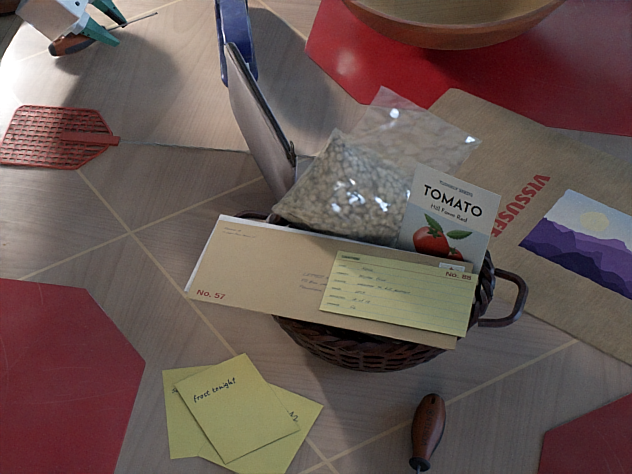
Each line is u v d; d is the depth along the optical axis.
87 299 1.306
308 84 1.511
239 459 1.145
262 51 1.568
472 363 1.191
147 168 1.441
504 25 1.396
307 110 1.478
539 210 1.318
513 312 1.137
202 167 1.431
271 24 1.605
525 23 1.403
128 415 1.195
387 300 1.155
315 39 1.568
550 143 1.387
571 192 1.331
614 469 1.090
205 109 1.502
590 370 1.169
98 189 1.426
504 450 1.120
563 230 1.294
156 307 1.290
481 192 1.157
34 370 1.248
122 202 1.406
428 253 1.209
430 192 1.191
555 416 1.138
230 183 1.406
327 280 1.185
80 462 1.163
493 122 1.420
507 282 1.254
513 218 1.315
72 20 1.545
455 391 1.171
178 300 1.293
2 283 1.337
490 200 1.154
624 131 1.384
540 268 1.262
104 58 1.597
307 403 1.180
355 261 1.196
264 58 1.557
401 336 1.125
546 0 1.495
